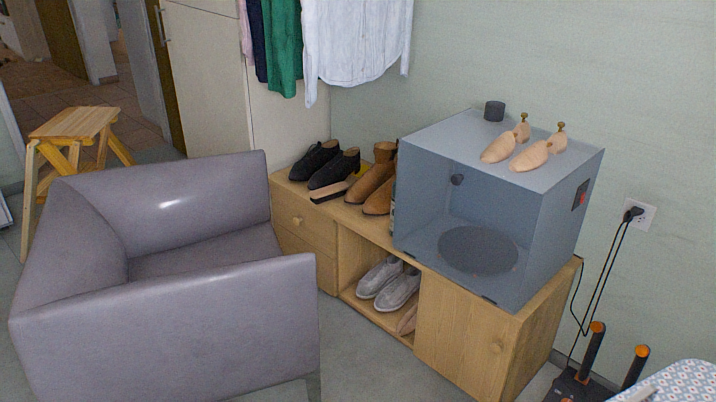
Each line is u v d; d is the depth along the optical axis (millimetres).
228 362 1290
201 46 1988
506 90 1598
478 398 1627
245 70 1850
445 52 1710
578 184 1346
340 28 1495
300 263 1227
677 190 1345
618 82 1351
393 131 2027
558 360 1837
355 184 1863
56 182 1531
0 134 2706
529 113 1571
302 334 1345
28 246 2288
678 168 1323
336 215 1810
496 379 1532
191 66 2110
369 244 2075
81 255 1286
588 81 1406
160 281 1142
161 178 1612
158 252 1649
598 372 1744
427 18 1712
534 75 1513
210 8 1839
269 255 1647
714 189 1281
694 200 1324
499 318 1428
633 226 1457
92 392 1177
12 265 2305
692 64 1216
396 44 1709
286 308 1275
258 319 1256
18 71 4917
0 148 2731
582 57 1394
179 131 3265
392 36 1684
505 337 1439
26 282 1126
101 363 1144
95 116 2258
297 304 1284
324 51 1483
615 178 1452
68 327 1072
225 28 1816
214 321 1206
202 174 1658
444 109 1802
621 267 1540
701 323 1429
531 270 1332
